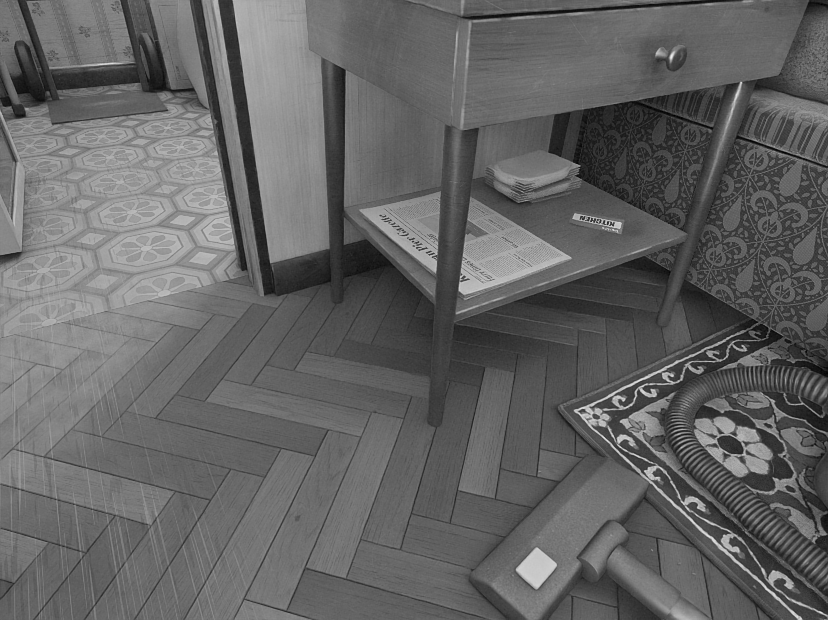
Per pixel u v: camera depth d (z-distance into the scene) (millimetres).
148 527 697
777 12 716
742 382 827
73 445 795
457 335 1026
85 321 1022
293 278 1103
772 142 901
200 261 1202
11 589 630
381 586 646
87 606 618
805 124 853
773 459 809
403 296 1121
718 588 659
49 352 951
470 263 840
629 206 1032
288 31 869
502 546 664
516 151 1250
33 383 891
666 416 834
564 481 743
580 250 893
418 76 595
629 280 1200
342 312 1071
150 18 2111
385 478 767
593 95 626
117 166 1597
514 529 686
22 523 696
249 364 944
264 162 961
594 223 971
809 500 755
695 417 871
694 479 776
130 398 872
